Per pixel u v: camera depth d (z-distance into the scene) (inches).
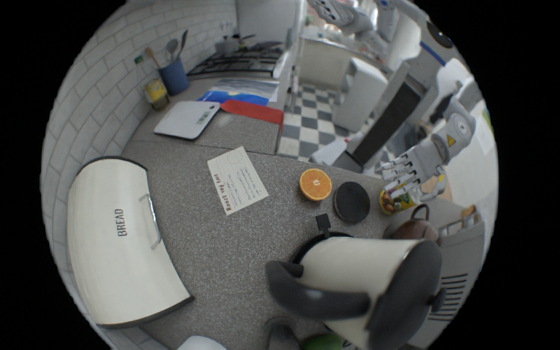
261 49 26.90
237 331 6.83
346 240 6.81
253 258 9.74
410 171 7.59
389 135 19.89
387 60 48.19
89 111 5.28
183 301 6.52
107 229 4.93
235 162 13.10
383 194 11.42
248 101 17.16
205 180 12.29
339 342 4.75
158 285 5.89
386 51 10.77
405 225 8.15
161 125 14.67
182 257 9.32
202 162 13.08
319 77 73.86
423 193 12.25
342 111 55.73
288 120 65.39
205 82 20.36
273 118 15.73
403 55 31.36
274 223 10.93
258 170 12.84
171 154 13.49
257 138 14.41
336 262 5.18
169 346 4.31
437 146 5.38
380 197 11.78
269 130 14.94
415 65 7.25
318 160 38.37
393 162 8.73
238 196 11.73
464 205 11.81
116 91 8.80
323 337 5.67
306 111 69.24
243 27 31.52
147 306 3.97
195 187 11.97
